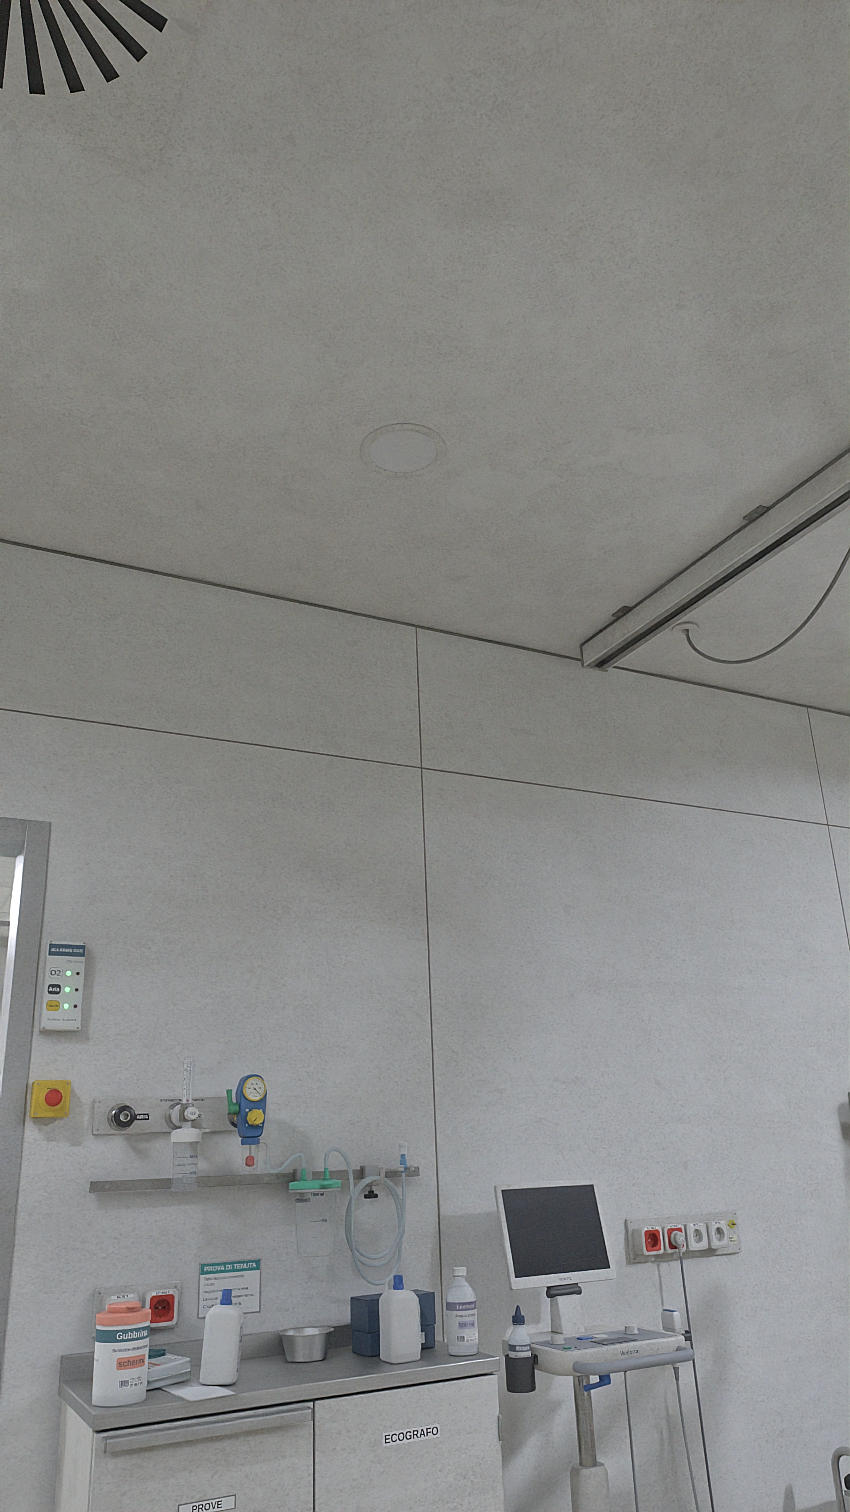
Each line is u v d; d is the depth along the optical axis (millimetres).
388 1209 2827
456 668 3531
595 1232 2867
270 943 2919
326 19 1638
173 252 2045
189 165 1868
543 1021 3238
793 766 4138
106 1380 2084
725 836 3846
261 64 1701
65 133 1793
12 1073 2512
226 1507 2076
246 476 2721
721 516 2979
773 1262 3336
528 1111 3114
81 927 2701
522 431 2594
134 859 2821
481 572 3216
